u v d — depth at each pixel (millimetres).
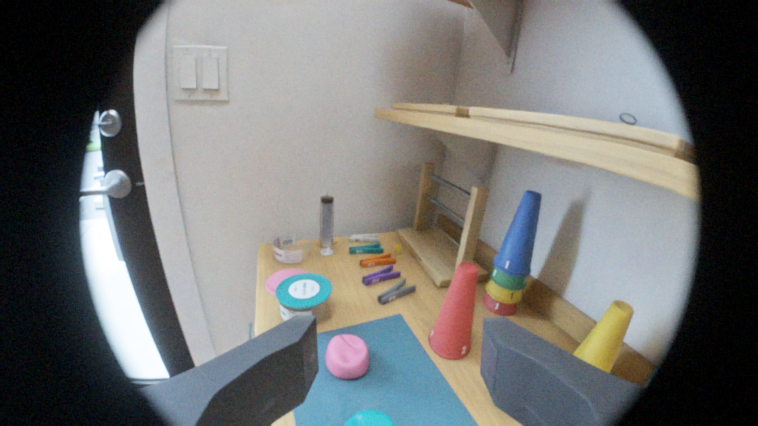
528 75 545
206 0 476
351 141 715
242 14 516
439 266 622
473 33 685
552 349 81
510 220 621
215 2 485
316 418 301
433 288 577
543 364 74
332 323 456
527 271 483
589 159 205
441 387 359
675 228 323
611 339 320
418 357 405
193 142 571
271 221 710
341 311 485
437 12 671
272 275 558
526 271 482
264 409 77
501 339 90
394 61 680
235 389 67
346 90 662
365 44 638
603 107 411
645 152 165
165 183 564
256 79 577
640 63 342
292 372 87
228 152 609
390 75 690
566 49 458
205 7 481
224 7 497
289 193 701
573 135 216
